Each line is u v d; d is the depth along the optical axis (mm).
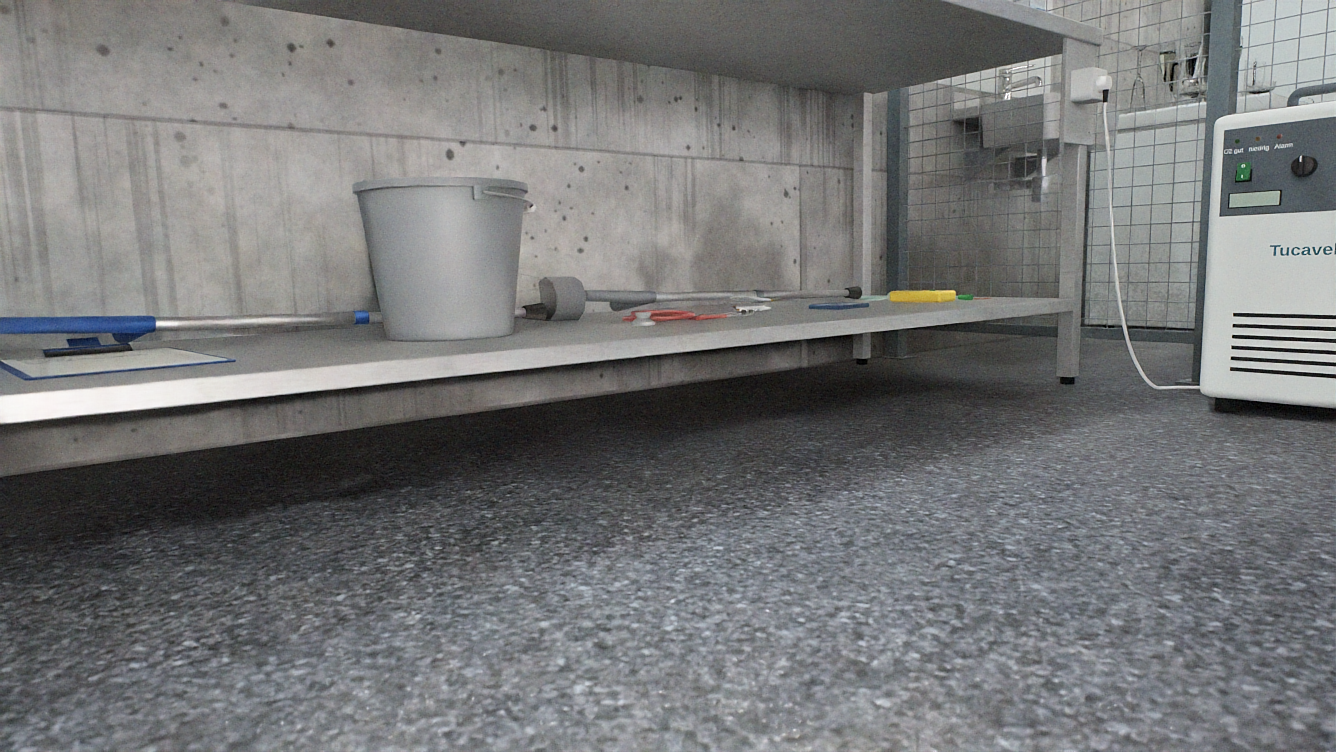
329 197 1760
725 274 2440
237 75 1637
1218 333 1746
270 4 1618
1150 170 3310
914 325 1771
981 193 3179
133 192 1551
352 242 1796
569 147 2094
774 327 1523
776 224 2546
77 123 1492
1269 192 1650
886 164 2832
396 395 1882
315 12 1674
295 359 1149
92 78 1499
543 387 2107
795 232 2598
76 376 1015
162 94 1565
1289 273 1640
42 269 1479
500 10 1693
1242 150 1680
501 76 1969
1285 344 1657
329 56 1736
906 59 2201
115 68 1518
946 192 3046
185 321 1393
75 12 1477
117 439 1568
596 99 2130
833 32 1921
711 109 2357
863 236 2671
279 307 1719
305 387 1041
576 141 2105
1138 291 3388
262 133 1673
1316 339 1616
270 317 1474
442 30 1823
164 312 1597
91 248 1519
